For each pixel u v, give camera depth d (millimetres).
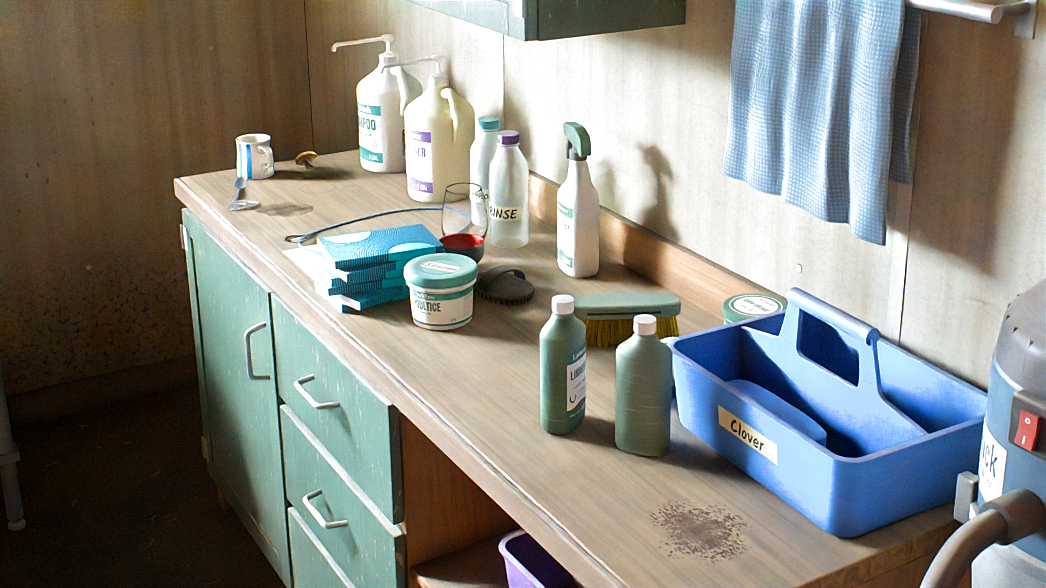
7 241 3537
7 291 3573
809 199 1879
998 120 1692
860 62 1749
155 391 3884
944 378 1775
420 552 2197
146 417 3739
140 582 2980
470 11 2213
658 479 1743
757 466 1724
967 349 1804
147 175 3703
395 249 2317
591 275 2440
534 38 2077
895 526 1639
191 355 3917
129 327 3793
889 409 1670
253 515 2939
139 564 3048
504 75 2835
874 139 1742
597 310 2121
